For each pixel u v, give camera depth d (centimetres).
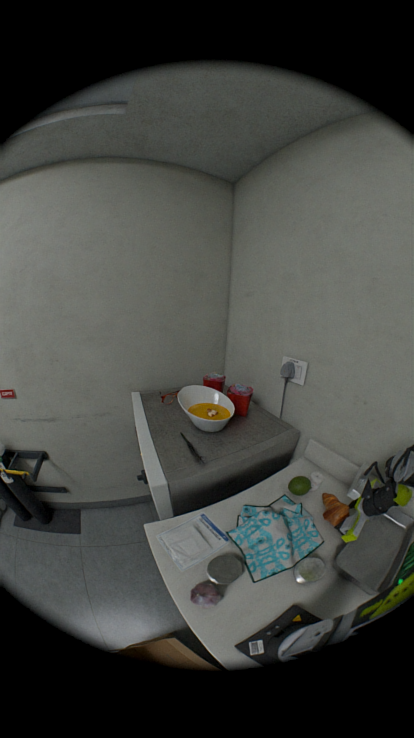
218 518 32.0
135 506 97.3
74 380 67.5
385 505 14.1
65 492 68.6
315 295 49.8
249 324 83.2
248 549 22.1
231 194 77.5
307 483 36.0
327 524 25.3
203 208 73.9
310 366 54.9
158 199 61.7
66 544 42.8
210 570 17.0
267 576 15.4
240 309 88.5
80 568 31.0
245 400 63.1
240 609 8.3
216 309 94.8
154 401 73.2
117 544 60.9
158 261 73.4
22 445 53.3
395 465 15.9
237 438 51.9
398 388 27.6
